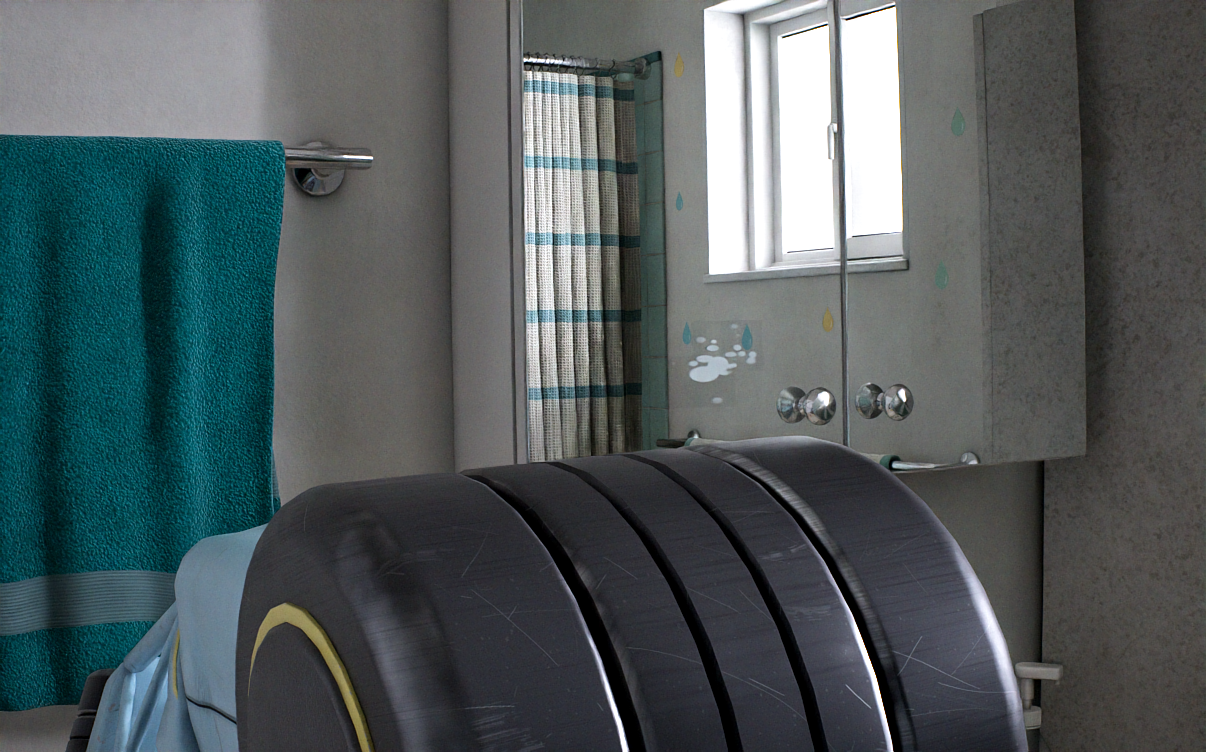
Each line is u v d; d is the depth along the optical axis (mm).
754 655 222
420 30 1320
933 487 1625
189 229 1121
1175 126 1501
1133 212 1558
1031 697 1574
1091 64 1599
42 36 1154
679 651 217
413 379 1323
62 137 1085
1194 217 1485
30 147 1066
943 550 249
